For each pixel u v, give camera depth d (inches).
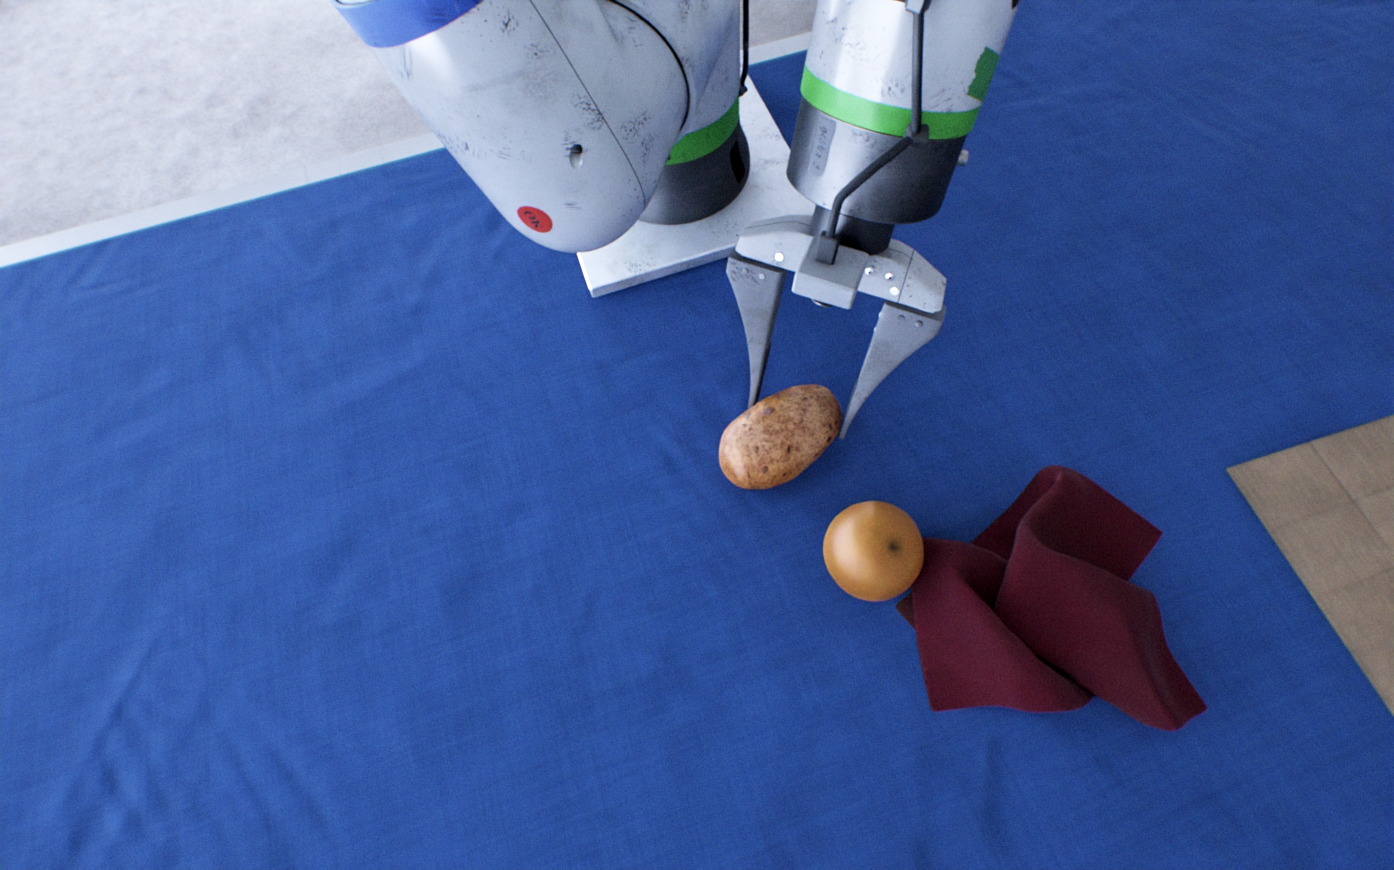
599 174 17.21
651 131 18.09
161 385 25.47
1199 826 18.47
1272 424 23.48
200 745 20.08
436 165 29.93
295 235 28.44
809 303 26.20
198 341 26.28
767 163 28.53
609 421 24.27
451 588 21.86
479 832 18.91
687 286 26.72
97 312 27.02
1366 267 26.17
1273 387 24.08
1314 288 25.82
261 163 79.53
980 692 19.81
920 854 18.38
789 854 18.47
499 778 19.47
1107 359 24.76
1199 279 26.15
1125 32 32.36
